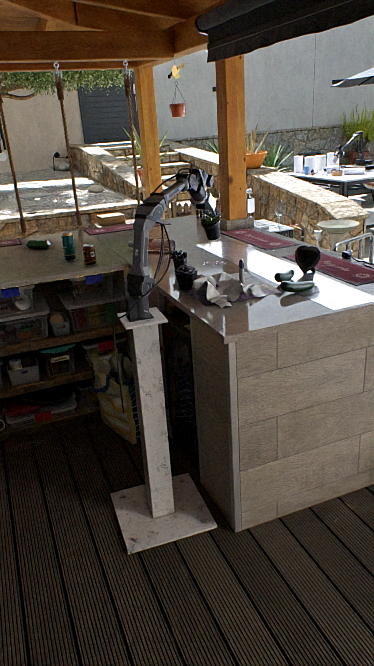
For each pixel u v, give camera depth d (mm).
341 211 5776
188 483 2545
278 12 2563
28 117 10328
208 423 2289
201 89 11396
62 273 2796
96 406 3228
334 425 2256
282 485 2258
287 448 2197
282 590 1969
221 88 3322
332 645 1765
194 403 2415
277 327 1931
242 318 2011
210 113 11641
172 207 6611
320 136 12520
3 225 6018
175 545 2234
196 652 1770
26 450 2924
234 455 2097
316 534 2216
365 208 9116
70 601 1987
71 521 2380
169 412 2844
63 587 2078
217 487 2347
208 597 1960
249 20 2810
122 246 3317
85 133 10753
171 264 2830
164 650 1781
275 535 2221
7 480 2728
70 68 4491
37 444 2973
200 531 2253
